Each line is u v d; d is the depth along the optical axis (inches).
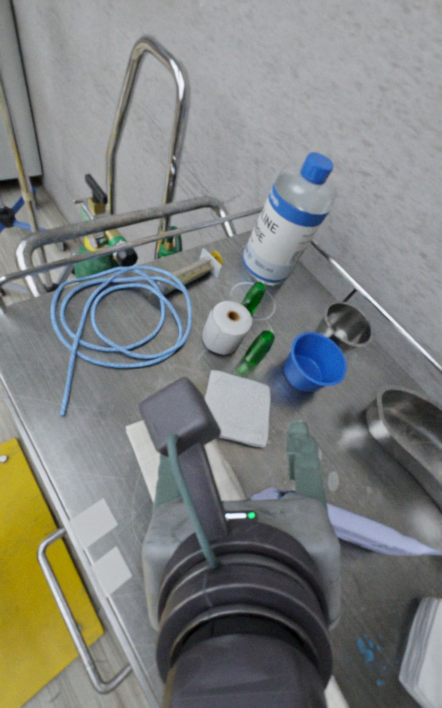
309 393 15.56
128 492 11.31
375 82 15.43
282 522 5.80
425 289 17.38
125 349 13.86
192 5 21.58
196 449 5.14
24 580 33.97
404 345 19.56
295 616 4.36
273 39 18.34
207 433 5.04
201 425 4.77
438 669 10.29
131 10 26.22
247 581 4.36
